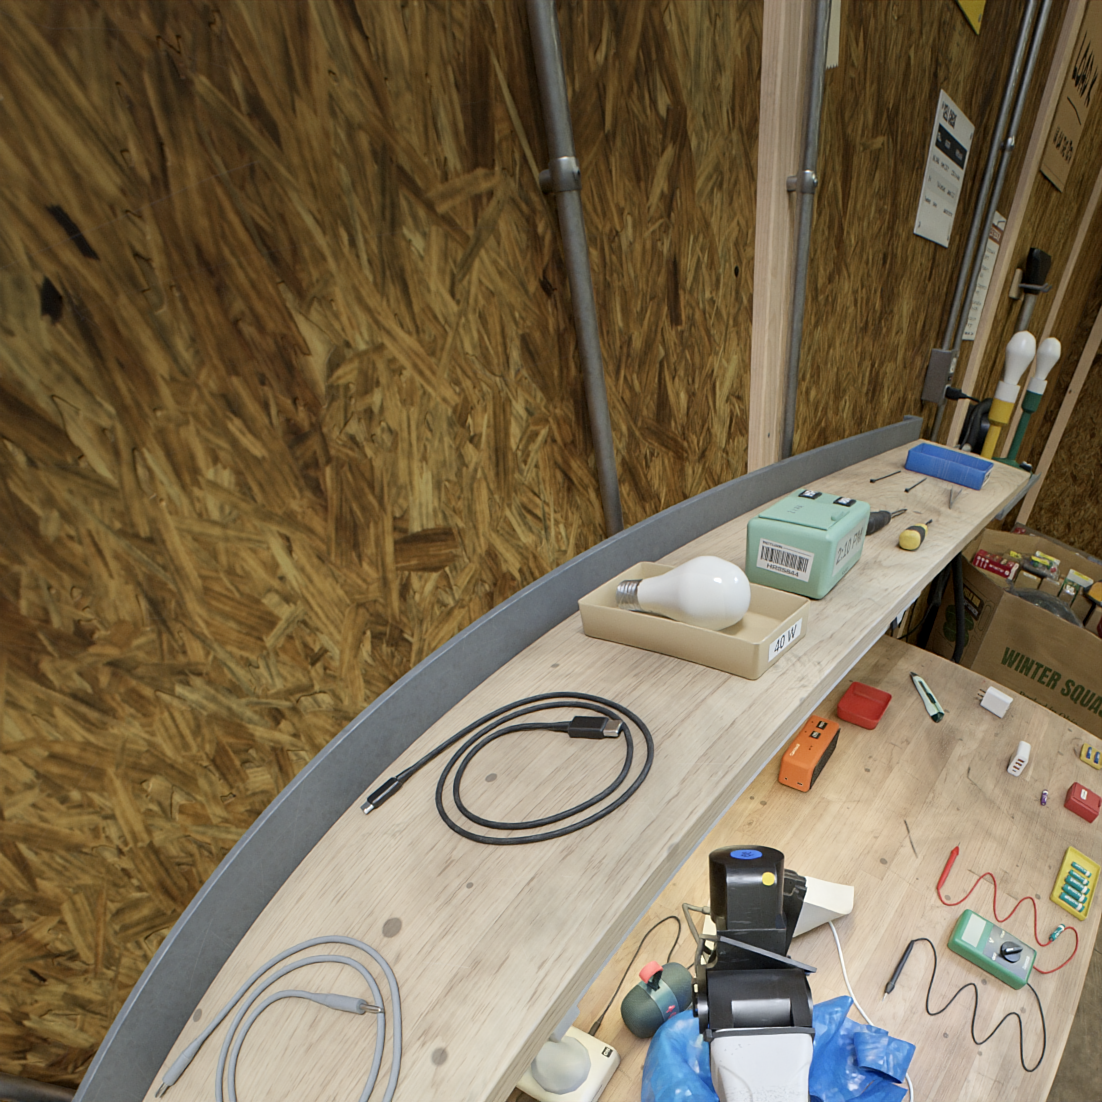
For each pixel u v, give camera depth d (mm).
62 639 116
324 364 116
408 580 260
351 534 204
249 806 271
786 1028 318
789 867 774
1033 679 1441
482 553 289
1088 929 735
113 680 148
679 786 262
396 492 204
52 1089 201
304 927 249
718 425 343
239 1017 233
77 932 198
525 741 278
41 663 114
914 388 517
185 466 110
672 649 290
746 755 267
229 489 133
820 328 304
